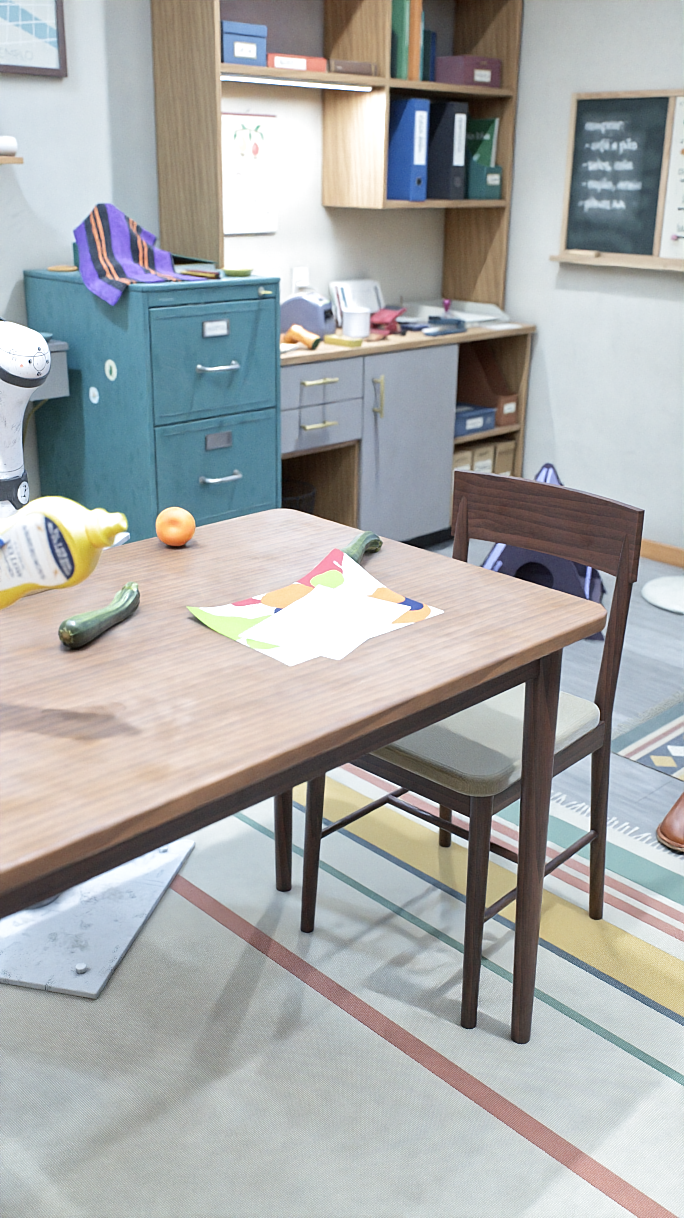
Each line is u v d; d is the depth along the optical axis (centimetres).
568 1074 180.5
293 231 398.5
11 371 177.7
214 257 345.1
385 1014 192.7
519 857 175.0
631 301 404.5
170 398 307.9
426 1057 183.5
